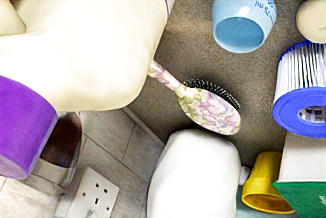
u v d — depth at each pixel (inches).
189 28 18.73
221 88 22.41
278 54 18.64
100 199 22.92
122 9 9.64
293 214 28.34
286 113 17.43
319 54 16.78
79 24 8.41
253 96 22.25
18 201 19.61
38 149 8.04
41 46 7.91
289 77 16.86
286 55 17.95
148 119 28.37
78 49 8.68
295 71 16.68
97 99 9.70
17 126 7.47
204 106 21.35
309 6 14.73
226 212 24.13
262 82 20.88
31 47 7.84
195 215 23.03
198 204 23.26
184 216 22.98
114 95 10.11
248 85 21.46
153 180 25.39
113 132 26.45
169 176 24.30
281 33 17.39
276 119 18.08
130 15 9.96
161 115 27.28
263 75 20.34
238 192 31.91
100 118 25.45
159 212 23.73
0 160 7.58
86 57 8.89
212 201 23.66
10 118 7.42
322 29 15.03
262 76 20.43
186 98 21.05
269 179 25.45
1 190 18.86
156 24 11.41
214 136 26.08
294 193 20.96
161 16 11.77
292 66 17.08
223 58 20.01
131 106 27.31
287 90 16.61
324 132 17.96
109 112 26.28
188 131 26.19
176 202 23.21
